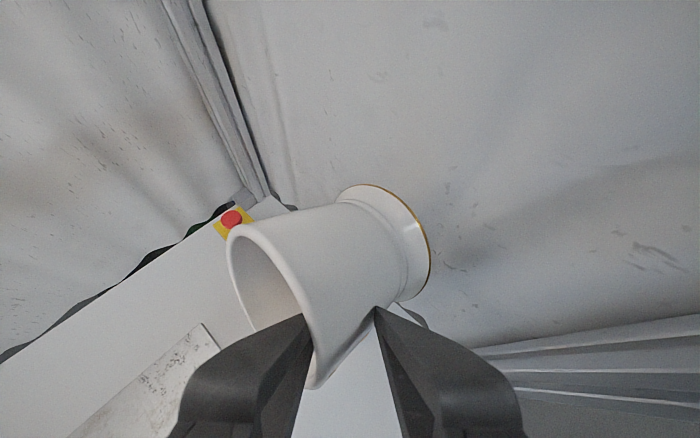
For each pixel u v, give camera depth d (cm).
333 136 29.9
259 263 17.9
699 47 9.3
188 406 5.9
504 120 16.3
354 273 12.2
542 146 15.1
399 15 16.2
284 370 7.9
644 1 9.9
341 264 11.9
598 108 12.3
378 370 41.7
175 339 43.3
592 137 13.1
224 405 5.9
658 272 14.7
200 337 42.5
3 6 22.8
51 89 28.0
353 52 20.4
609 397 17.9
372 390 40.1
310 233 12.4
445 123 18.8
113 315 45.1
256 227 12.1
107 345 42.5
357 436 37.0
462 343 40.3
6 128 27.6
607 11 10.9
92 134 33.0
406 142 23.0
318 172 40.2
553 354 22.8
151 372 39.5
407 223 16.1
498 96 15.4
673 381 13.6
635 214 14.2
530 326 26.0
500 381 6.1
